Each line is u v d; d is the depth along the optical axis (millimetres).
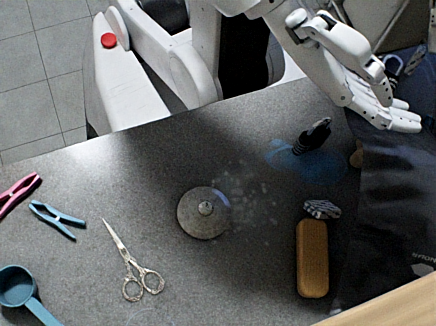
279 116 707
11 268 579
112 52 1271
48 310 587
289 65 1305
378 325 223
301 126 705
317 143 674
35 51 1680
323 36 367
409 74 735
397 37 1674
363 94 448
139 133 678
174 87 1128
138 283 606
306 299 621
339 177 683
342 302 589
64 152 659
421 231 521
